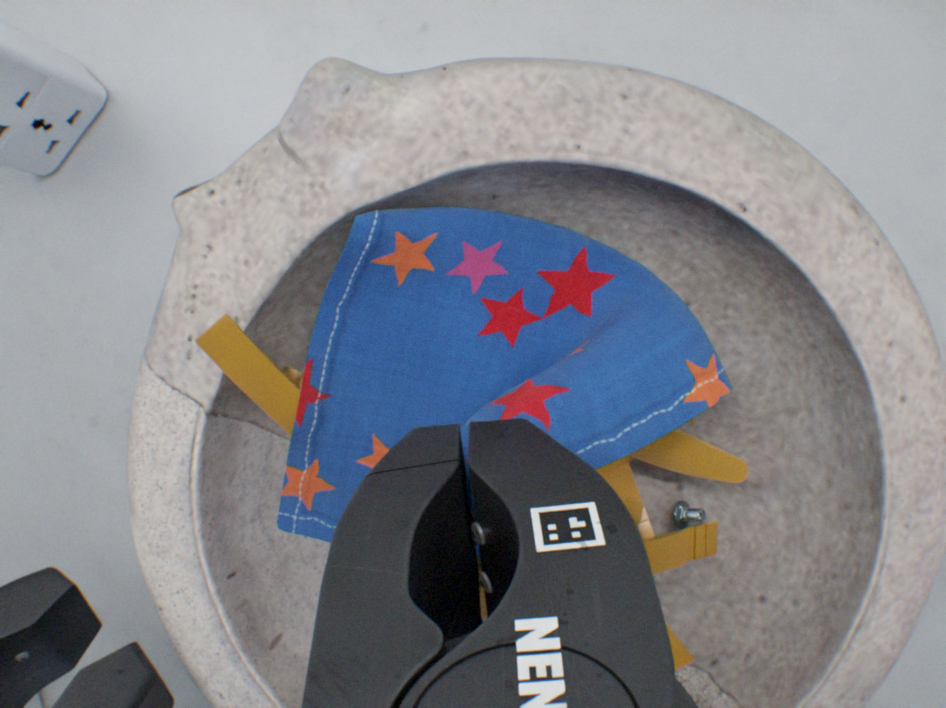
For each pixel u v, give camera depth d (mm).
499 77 229
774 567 274
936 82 298
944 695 318
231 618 251
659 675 107
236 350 240
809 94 306
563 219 266
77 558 355
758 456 281
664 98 224
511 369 263
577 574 128
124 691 220
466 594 183
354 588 130
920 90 299
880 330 222
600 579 127
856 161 306
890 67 300
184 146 333
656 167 225
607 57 313
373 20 321
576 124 226
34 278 346
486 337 262
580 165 229
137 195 337
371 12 321
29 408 352
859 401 234
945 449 224
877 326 222
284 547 285
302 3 323
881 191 306
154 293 340
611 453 218
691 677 278
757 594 276
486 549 174
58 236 343
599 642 114
